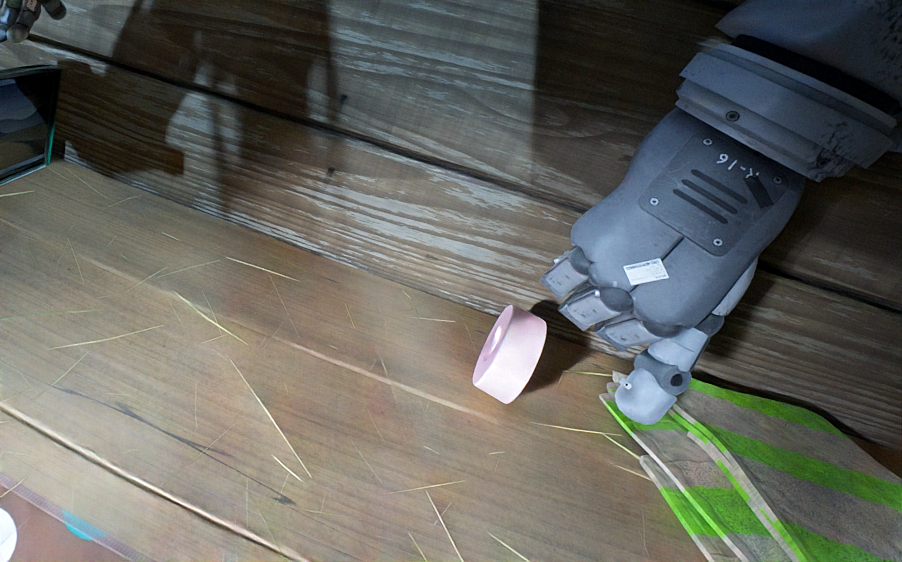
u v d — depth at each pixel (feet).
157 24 1.542
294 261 1.456
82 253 1.269
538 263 1.307
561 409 1.036
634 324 0.565
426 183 1.369
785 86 0.448
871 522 0.712
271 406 0.917
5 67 1.790
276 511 0.713
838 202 1.009
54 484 0.685
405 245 1.434
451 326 1.284
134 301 1.134
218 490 0.731
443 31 1.262
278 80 1.452
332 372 1.038
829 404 1.102
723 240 0.496
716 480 0.814
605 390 1.124
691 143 0.536
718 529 0.728
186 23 1.508
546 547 0.712
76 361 0.924
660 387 0.548
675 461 0.865
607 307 0.580
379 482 0.792
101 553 0.605
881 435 1.067
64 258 1.229
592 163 1.202
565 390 1.102
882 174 0.963
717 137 0.518
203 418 0.860
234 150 1.553
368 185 1.431
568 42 1.159
